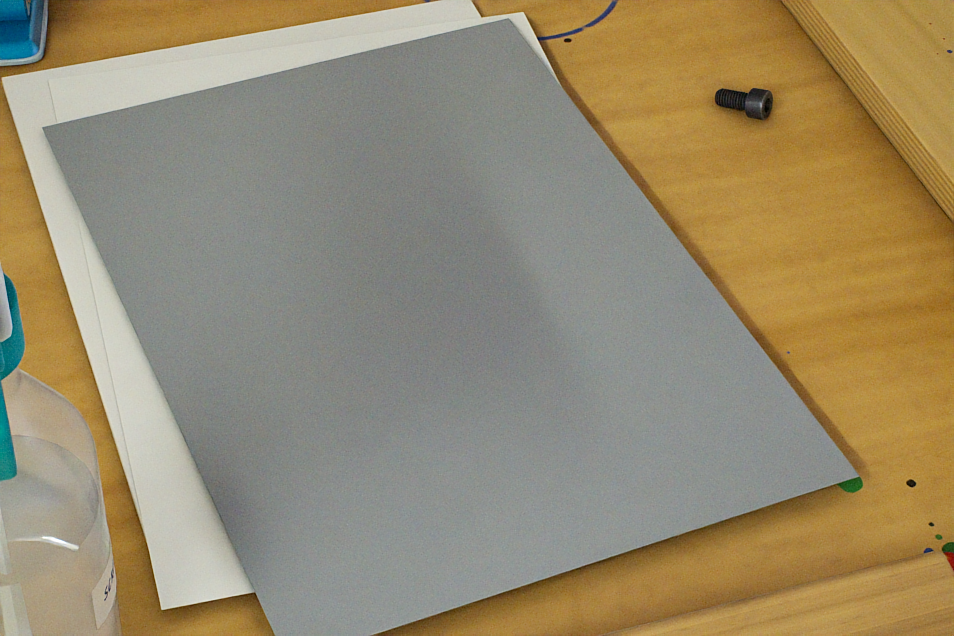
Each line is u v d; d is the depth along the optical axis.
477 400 0.732
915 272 0.802
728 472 0.710
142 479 0.704
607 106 0.875
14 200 0.818
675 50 0.906
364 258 0.786
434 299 0.770
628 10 0.927
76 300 0.769
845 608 0.647
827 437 0.723
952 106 0.852
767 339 0.772
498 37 0.893
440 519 0.691
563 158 0.833
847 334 0.775
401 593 0.668
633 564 0.689
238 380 0.737
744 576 0.687
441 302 0.769
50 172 0.823
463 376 0.741
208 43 0.891
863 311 0.785
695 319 0.766
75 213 0.805
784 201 0.832
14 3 0.867
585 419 0.727
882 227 0.822
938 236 0.819
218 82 0.869
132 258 0.783
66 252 0.789
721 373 0.745
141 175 0.820
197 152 0.831
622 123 0.866
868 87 0.869
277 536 0.684
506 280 0.779
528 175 0.825
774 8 0.932
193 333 0.754
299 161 0.828
